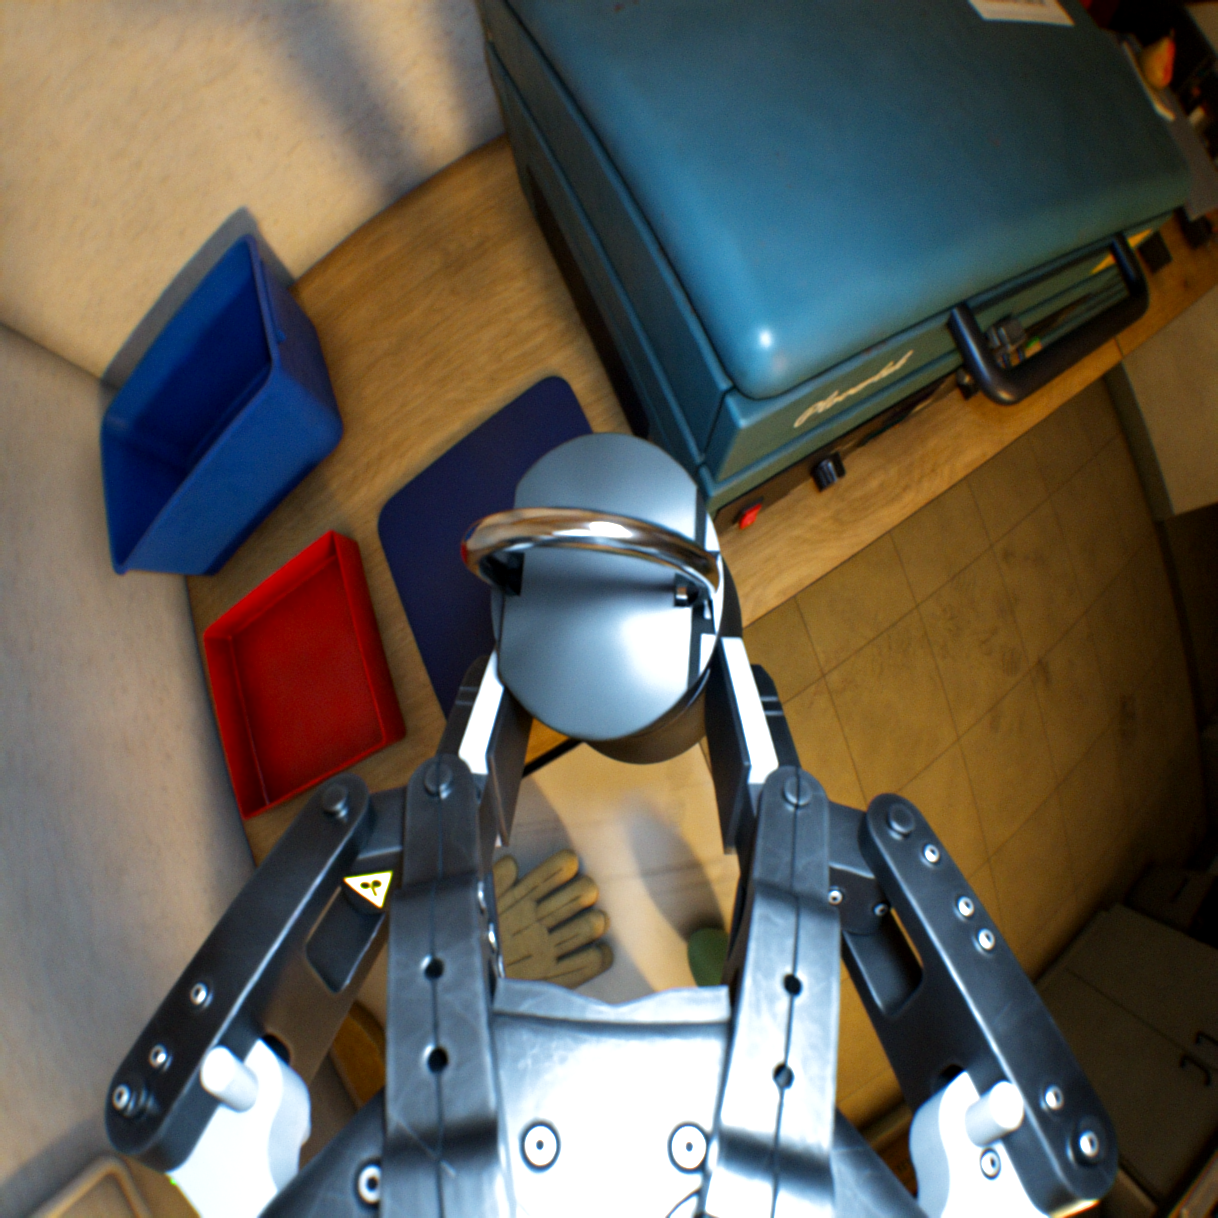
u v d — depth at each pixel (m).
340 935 0.072
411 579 0.490
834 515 0.469
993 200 0.169
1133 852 1.186
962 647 1.302
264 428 0.398
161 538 0.388
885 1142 1.114
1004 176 0.169
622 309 0.307
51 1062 0.169
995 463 1.324
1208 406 0.854
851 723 1.318
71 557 0.338
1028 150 0.169
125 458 0.413
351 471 0.508
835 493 0.470
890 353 0.218
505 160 0.521
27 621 0.269
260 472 0.441
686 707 0.115
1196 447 0.952
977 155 0.171
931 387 0.331
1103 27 0.371
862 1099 1.232
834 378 0.212
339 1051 0.440
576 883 0.440
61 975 0.209
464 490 0.492
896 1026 0.058
